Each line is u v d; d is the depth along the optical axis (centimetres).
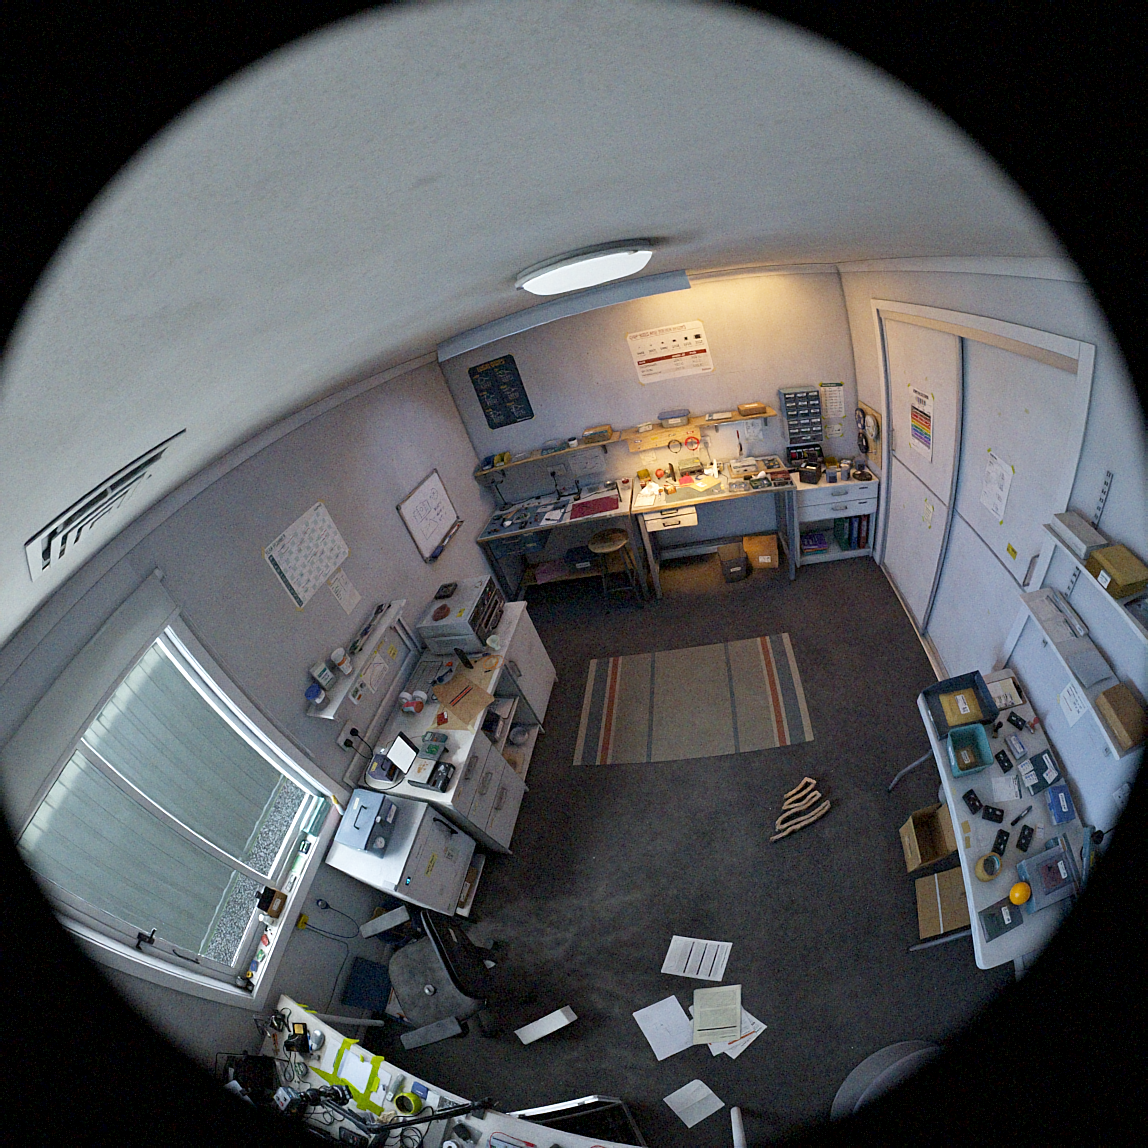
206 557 130.2
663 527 312.7
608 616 359.2
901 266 127.5
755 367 272.8
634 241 63.8
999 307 74.2
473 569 342.1
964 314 97.1
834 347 242.9
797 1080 63.0
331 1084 57.2
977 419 122.7
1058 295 43.0
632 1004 121.9
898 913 106.3
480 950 124.6
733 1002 107.4
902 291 139.9
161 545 109.0
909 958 85.4
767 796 192.2
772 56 6.8
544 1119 72.0
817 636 264.4
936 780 147.3
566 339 290.9
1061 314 45.4
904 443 207.4
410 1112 50.2
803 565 325.8
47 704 53.0
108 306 8.9
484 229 33.9
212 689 130.4
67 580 65.7
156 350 17.5
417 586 271.4
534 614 393.8
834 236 71.7
